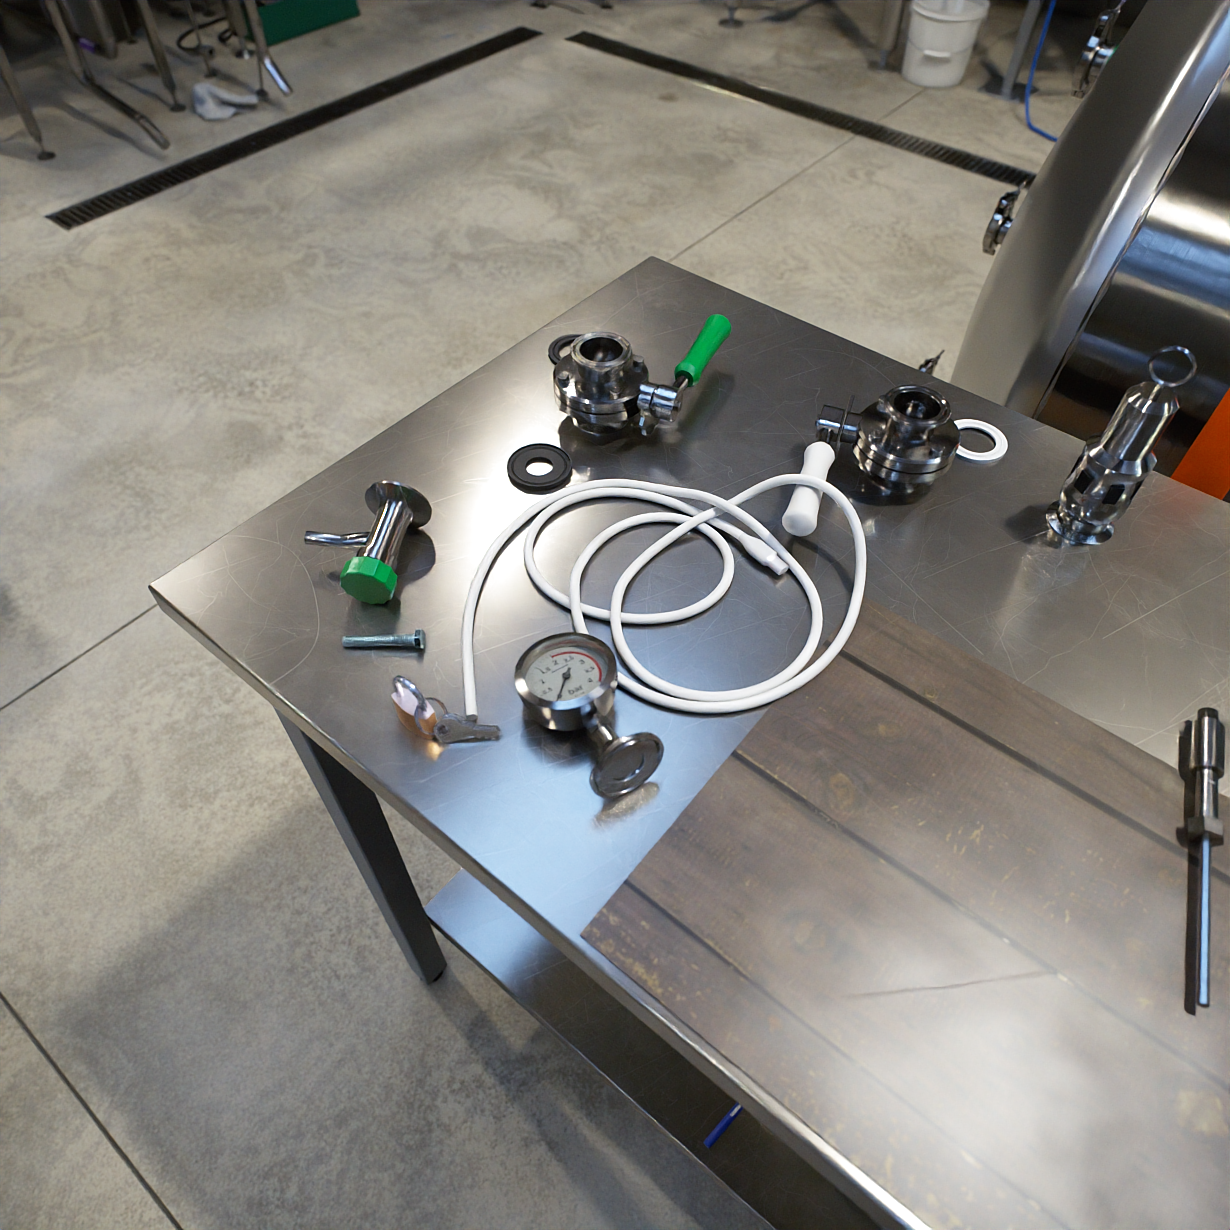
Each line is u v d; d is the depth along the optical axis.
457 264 2.608
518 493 0.706
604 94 3.380
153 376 2.256
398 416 2.169
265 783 1.542
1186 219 0.786
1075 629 0.627
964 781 0.549
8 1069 1.256
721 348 0.832
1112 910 0.499
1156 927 0.493
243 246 2.656
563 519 0.689
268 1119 1.222
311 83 3.410
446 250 2.656
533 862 0.514
